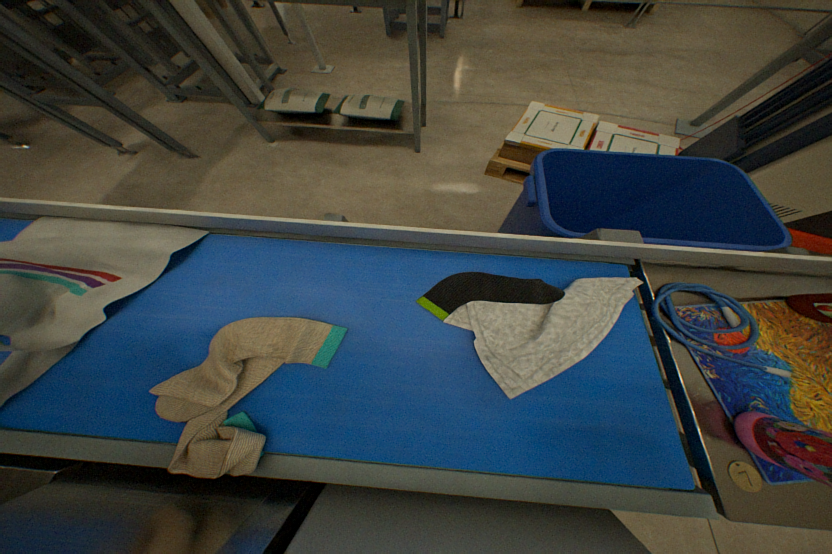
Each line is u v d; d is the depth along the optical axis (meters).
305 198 1.370
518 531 0.203
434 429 0.244
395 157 1.553
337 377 0.265
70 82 1.019
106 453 0.233
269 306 0.302
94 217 0.340
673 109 1.888
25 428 0.238
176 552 0.162
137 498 0.203
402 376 0.267
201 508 0.198
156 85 1.686
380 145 1.608
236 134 1.635
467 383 0.264
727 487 0.228
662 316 0.307
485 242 0.315
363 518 0.204
